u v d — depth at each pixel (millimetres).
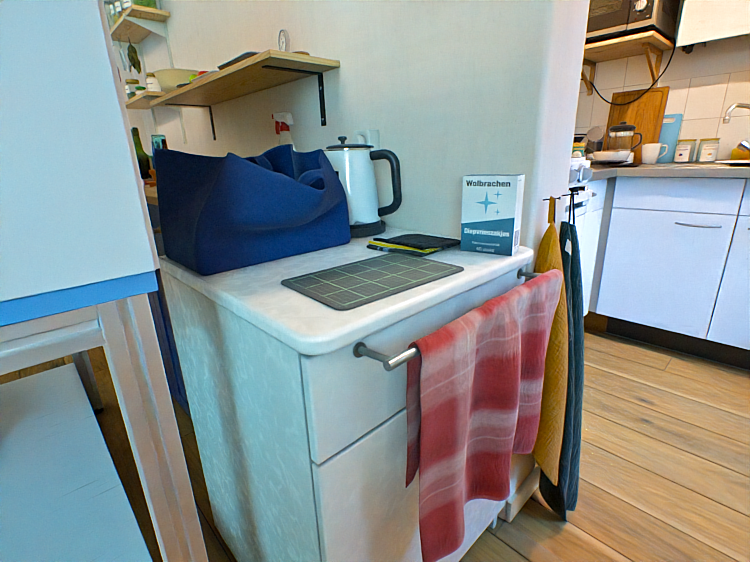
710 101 1925
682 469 1221
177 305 822
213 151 1902
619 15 1764
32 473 991
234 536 945
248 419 658
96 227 369
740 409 1483
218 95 1524
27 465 1018
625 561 957
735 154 1876
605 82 2224
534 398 758
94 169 359
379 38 997
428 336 504
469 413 640
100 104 352
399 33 949
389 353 560
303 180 729
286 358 492
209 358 742
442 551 620
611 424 1430
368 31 1018
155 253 414
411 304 538
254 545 826
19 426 1174
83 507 887
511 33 759
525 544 1007
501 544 1010
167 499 501
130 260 394
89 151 354
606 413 1489
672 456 1273
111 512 871
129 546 792
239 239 725
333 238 864
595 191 1734
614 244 1884
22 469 1005
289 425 536
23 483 961
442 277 625
